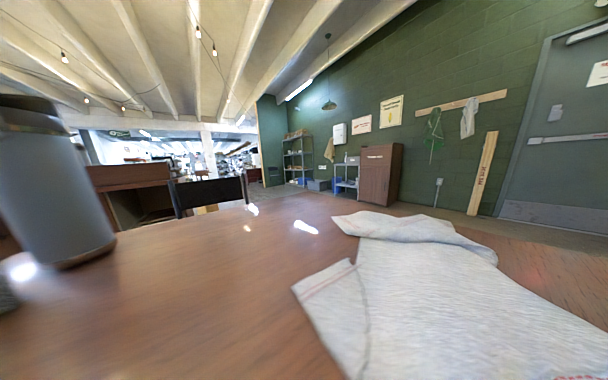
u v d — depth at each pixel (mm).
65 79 2408
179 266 182
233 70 2993
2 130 131
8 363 82
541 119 1293
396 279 133
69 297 134
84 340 97
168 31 2058
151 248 227
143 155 9940
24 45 1762
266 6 1622
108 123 4215
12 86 2712
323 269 167
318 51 2773
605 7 952
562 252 153
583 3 1012
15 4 1437
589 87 1073
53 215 162
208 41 2328
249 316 116
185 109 5017
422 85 1994
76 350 91
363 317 107
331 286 139
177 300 132
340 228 266
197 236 264
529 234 1265
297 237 245
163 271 173
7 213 142
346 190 3593
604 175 1092
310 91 3888
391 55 2214
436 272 122
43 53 2016
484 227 1470
